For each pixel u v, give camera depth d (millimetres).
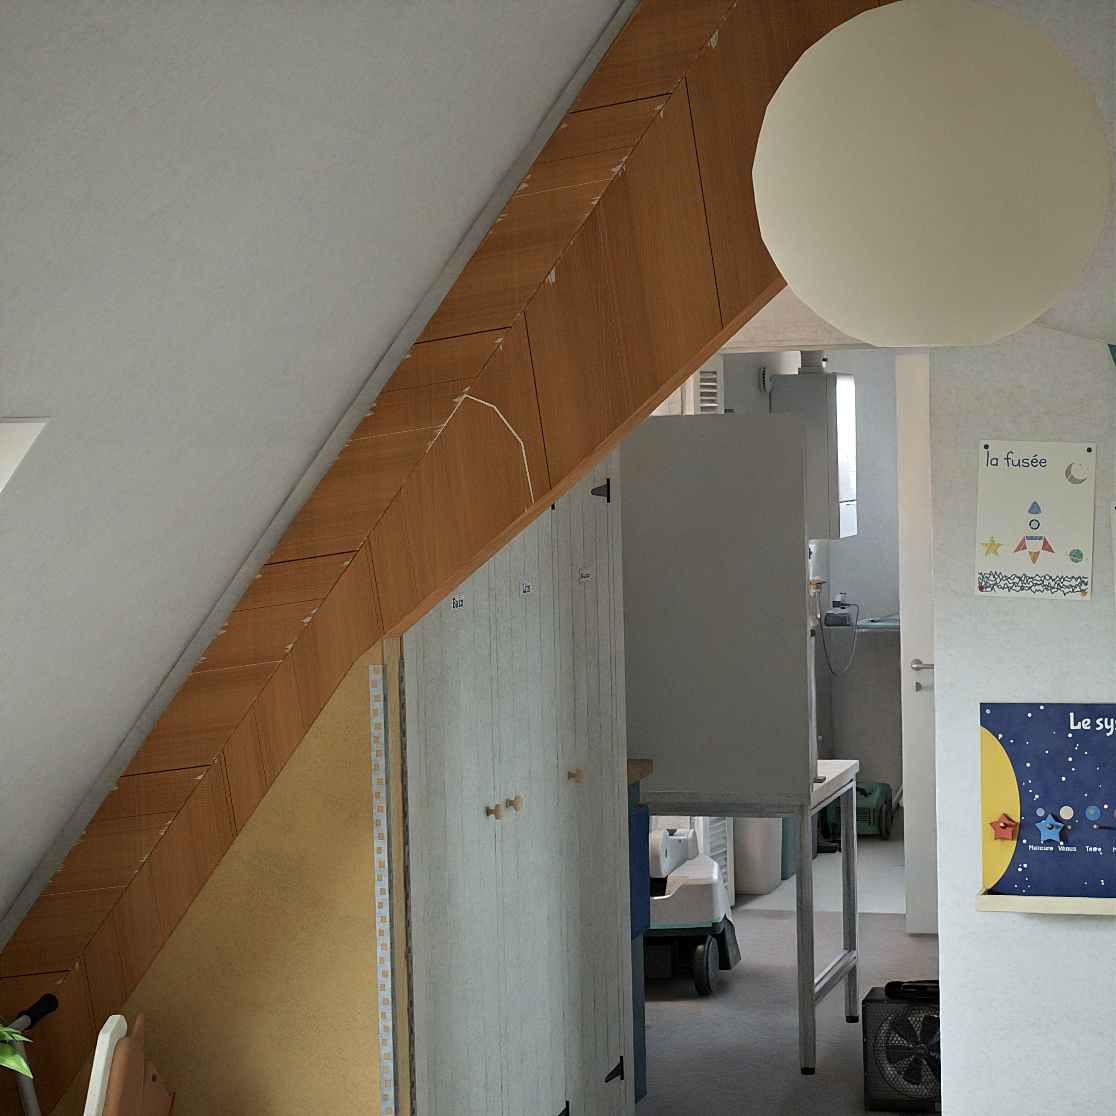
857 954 8391
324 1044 5290
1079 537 4791
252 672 5287
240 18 3764
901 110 2530
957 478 4849
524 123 5015
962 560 4855
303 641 5253
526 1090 6172
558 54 4926
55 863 5469
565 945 6465
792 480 7638
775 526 7659
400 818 5309
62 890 5430
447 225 5026
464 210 5050
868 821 11881
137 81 3631
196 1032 5367
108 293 3988
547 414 5088
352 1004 5269
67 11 3356
